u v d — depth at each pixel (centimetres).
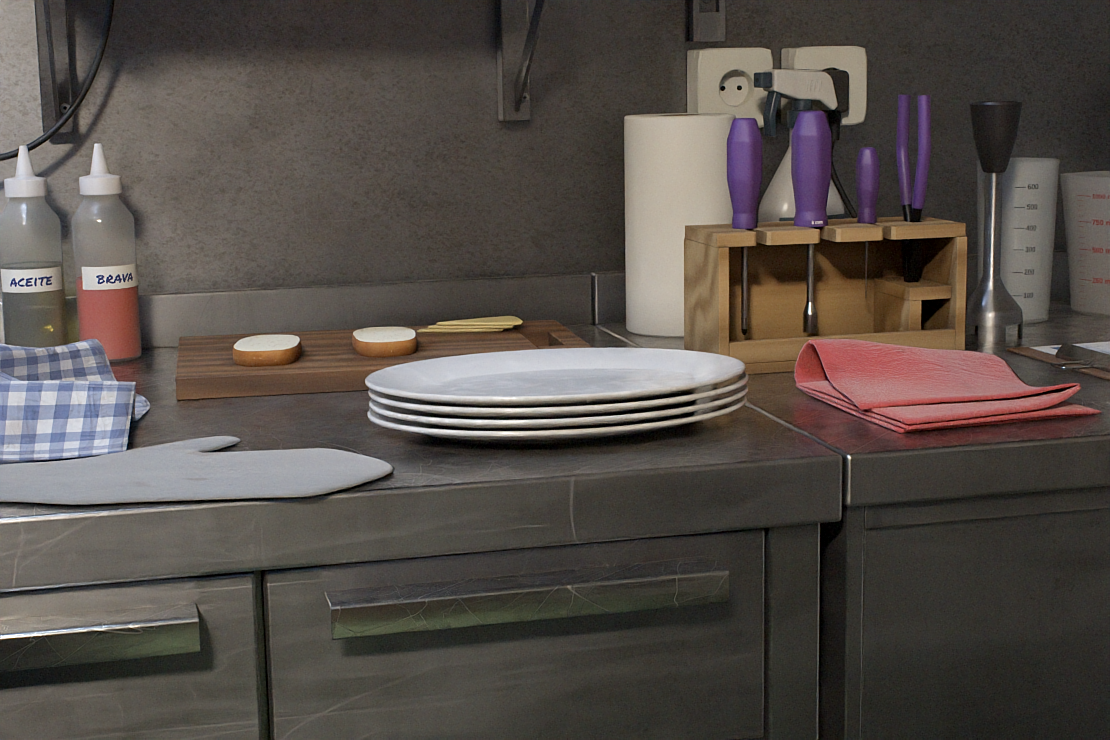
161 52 179.3
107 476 120.4
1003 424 135.5
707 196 178.6
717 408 136.3
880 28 197.6
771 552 127.4
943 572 131.7
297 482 117.9
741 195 160.2
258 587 120.8
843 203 200.0
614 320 191.7
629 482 122.5
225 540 116.3
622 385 136.0
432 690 122.8
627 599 121.5
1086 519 133.9
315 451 127.3
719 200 179.5
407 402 133.1
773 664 128.8
